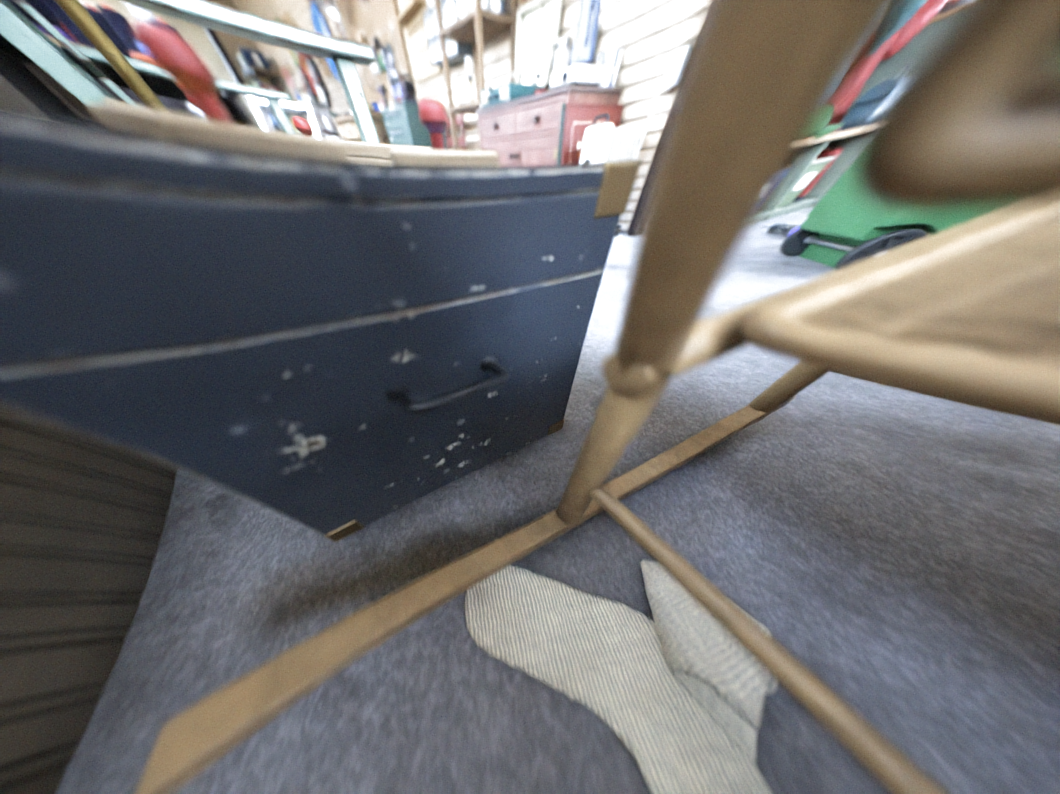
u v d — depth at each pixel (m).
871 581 0.376
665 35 1.825
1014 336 0.126
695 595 0.222
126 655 0.338
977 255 0.180
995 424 0.583
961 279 0.164
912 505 0.453
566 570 0.369
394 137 3.503
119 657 0.338
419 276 0.203
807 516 0.431
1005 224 0.200
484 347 0.285
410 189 0.170
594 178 0.228
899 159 0.083
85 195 0.127
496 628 0.324
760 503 0.444
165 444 0.196
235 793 0.276
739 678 0.287
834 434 0.558
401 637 0.326
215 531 0.424
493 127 2.345
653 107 1.937
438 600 0.285
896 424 0.580
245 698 0.221
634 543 0.395
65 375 0.156
